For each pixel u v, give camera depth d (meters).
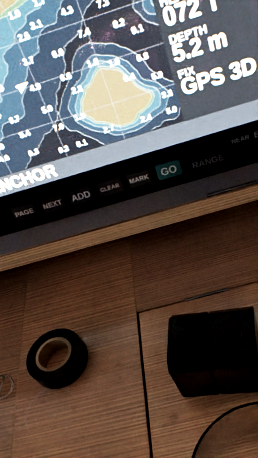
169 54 0.398
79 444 0.434
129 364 0.471
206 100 0.422
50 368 0.493
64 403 0.463
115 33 0.386
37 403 0.471
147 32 0.387
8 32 0.381
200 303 0.494
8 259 0.519
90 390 0.465
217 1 0.377
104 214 0.498
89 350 0.494
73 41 0.387
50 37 0.385
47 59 0.394
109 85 0.410
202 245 0.542
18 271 0.595
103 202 0.477
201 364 0.377
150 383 0.453
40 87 0.407
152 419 0.430
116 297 0.528
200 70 0.407
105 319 0.513
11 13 0.373
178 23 0.384
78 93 0.412
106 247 0.580
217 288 0.500
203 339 0.386
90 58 0.396
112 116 0.425
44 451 0.438
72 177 0.459
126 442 0.423
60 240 0.508
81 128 0.430
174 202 0.495
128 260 0.558
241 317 0.389
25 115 0.420
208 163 0.459
